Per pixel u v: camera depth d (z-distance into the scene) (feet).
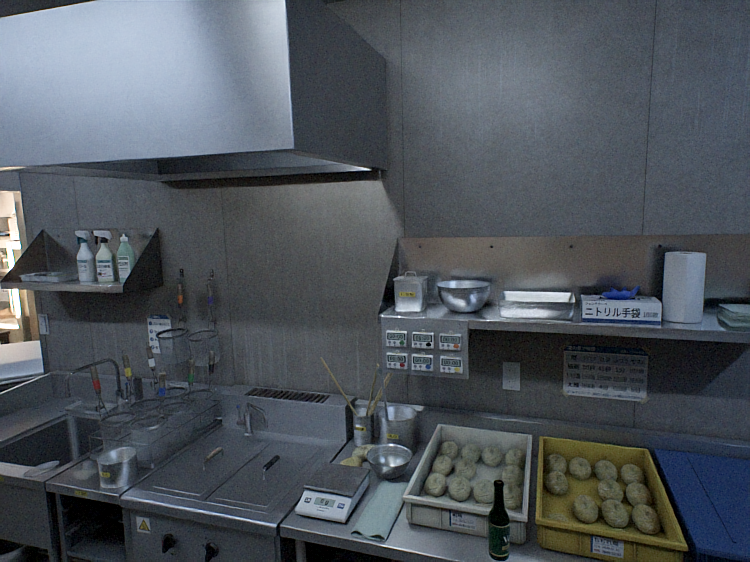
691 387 6.218
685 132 5.857
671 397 6.305
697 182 5.890
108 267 8.220
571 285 6.478
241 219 7.908
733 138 5.724
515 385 6.881
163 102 4.783
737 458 5.979
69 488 6.433
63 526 6.732
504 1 6.264
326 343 7.743
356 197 7.246
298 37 4.495
